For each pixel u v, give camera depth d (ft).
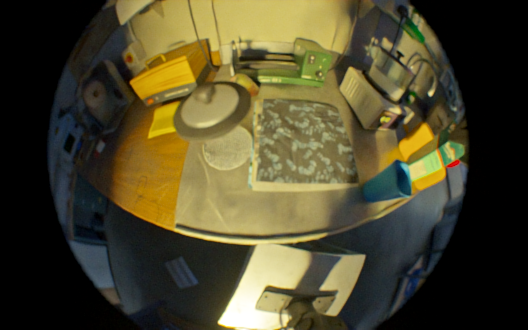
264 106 0.988
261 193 0.684
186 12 0.731
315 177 0.700
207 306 1.576
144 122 1.029
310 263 0.623
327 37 1.069
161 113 1.002
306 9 0.779
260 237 0.567
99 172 0.721
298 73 1.124
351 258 0.578
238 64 1.061
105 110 1.023
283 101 1.020
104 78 0.716
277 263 0.648
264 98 1.061
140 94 0.952
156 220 0.581
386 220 2.555
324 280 0.524
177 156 0.810
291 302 0.422
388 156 0.745
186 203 0.653
